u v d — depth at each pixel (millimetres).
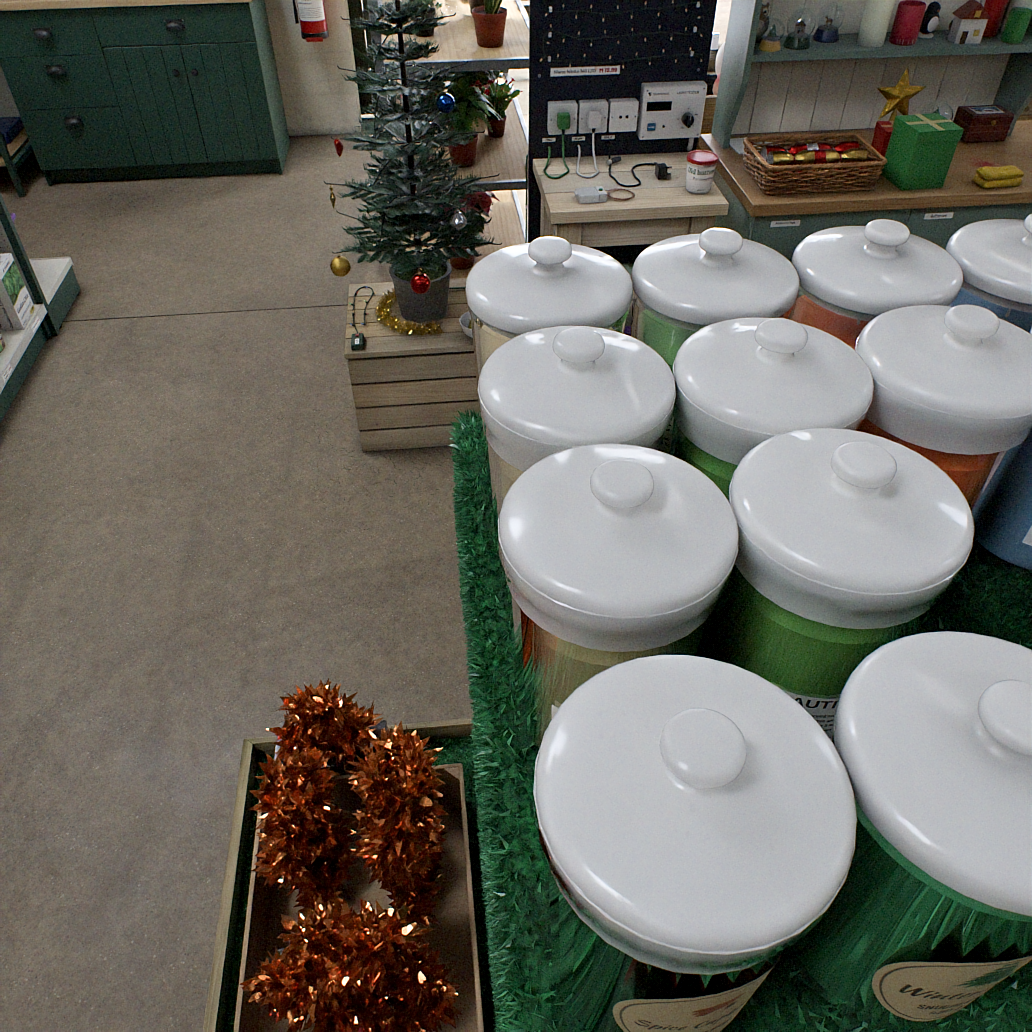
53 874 1848
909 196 2343
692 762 245
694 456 448
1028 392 411
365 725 1206
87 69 4208
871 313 488
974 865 243
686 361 433
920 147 2290
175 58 4216
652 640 336
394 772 1011
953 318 425
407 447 2909
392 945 934
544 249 481
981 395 409
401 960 995
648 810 251
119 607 2405
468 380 2746
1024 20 2395
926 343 437
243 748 1341
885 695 283
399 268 2476
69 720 2134
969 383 414
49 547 2581
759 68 2569
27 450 2925
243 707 2159
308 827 1026
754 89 2610
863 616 340
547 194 2365
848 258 506
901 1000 315
